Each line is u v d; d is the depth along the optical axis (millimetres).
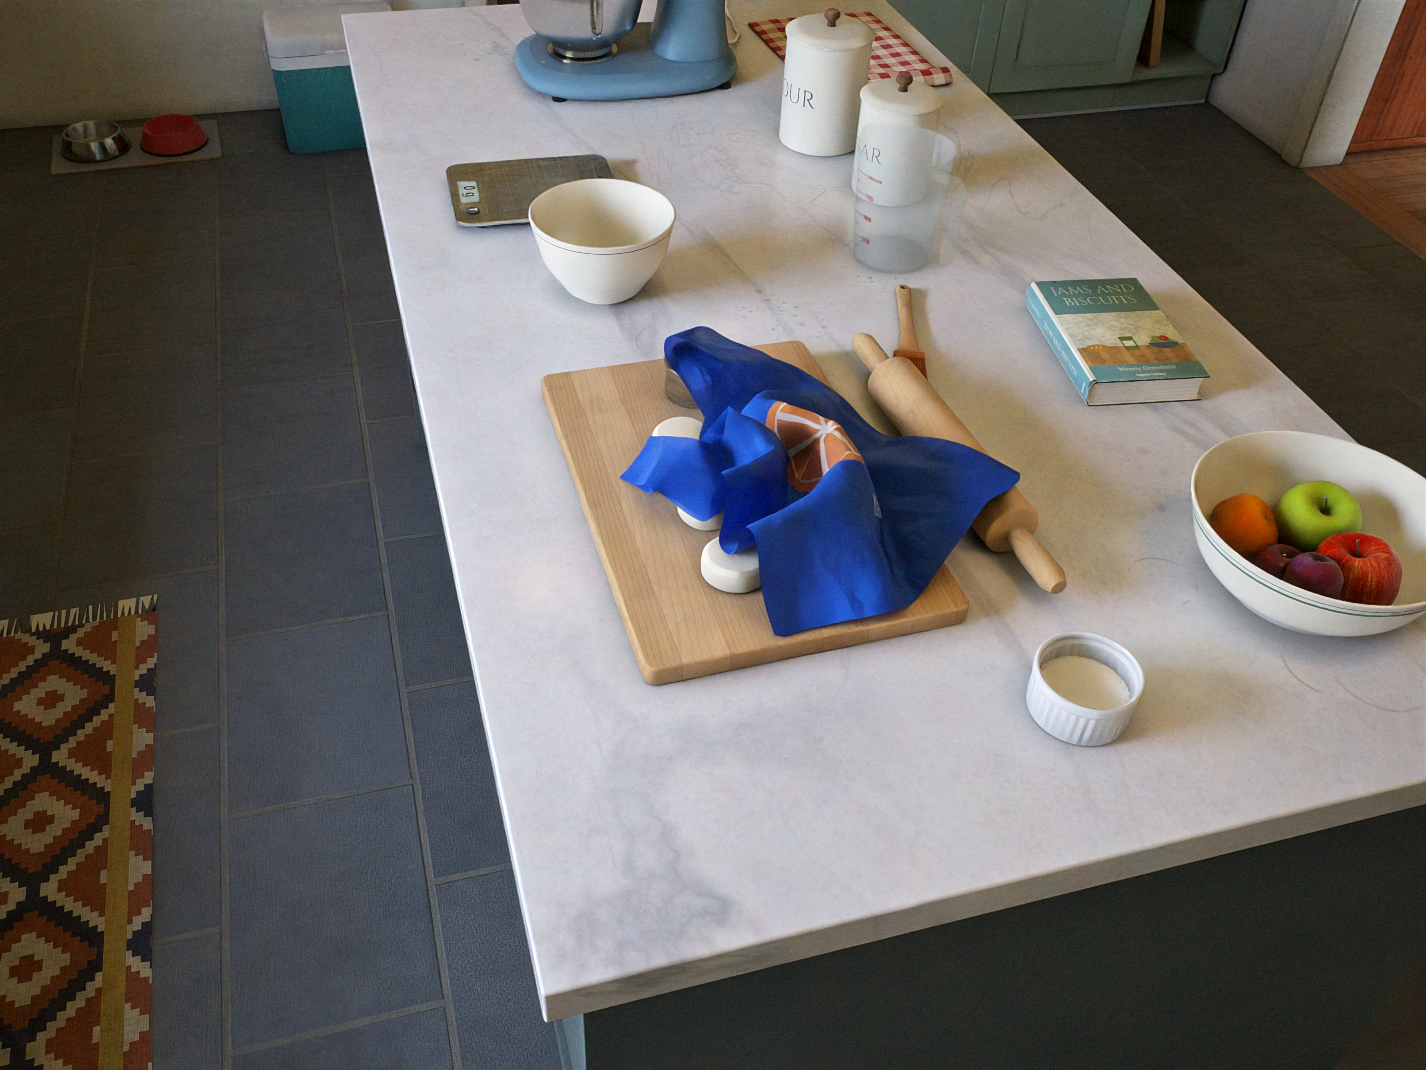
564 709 1050
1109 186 3826
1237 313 3312
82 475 2640
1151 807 1001
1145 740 1051
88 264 3255
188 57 3820
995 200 1757
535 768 1004
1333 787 1023
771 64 2082
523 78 1959
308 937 1883
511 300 1514
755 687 1076
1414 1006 1874
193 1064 1735
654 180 1759
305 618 2364
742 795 993
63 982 1810
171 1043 1755
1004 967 1085
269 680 2248
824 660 1103
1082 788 1012
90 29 3696
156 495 2603
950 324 1515
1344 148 3975
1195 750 1045
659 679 1067
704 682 1078
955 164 1836
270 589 2416
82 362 2937
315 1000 1810
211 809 2042
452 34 2121
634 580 1135
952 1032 1143
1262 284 3429
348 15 2164
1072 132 4103
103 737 2135
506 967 1860
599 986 876
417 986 1832
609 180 1538
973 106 1991
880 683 1086
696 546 1172
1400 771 1038
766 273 1585
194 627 2335
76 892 1917
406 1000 1816
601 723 1040
